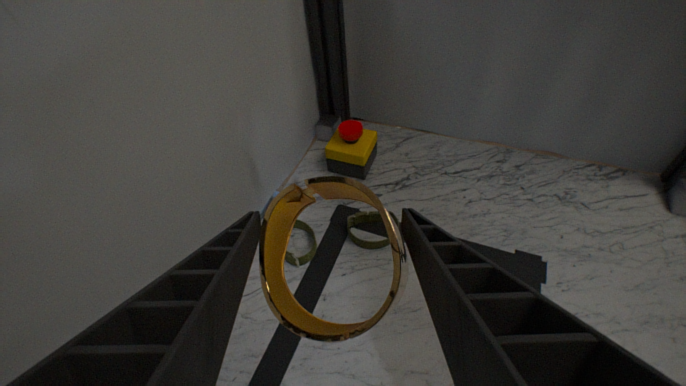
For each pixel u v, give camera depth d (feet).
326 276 1.527
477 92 1.821
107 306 1.059
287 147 1.883
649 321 1.287
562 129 1.815
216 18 1.193
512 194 1.750
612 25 1.414
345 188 0.492
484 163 1.912
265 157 1.719
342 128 1.805
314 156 2.066
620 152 1.764
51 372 0.216
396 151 2.037
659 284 1.377
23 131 0.743
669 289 1.360
